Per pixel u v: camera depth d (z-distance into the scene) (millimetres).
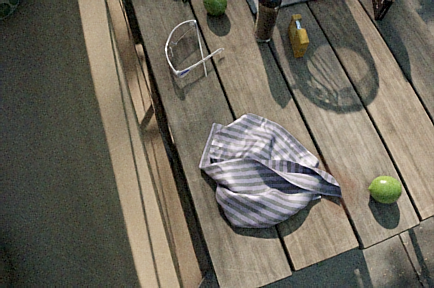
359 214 553
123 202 384
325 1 716
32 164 401
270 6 571
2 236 369
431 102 627
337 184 548
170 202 782
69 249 365
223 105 627
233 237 542
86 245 367
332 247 535
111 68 448
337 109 622
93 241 368
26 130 417
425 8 1769
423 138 601
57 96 434
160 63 660
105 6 487
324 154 591
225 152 591
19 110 427
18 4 493
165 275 356
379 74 650
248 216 532
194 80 646
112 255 363
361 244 538
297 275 1293
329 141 600
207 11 689
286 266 525
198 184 573
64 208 382
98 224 375
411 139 600
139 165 399
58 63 452
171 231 758
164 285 352
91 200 385
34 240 368
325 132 606
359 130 607
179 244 748
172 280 354
